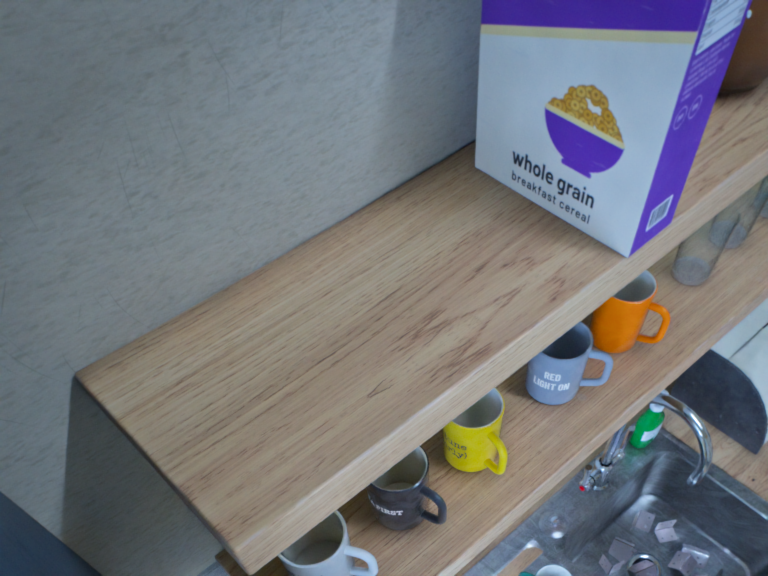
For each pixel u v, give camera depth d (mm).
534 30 480
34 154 382
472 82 582
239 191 486
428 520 763
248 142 467
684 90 436
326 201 549
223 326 507
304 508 436
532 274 536
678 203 580
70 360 478
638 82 447
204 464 443
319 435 455
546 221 569
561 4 454
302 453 447
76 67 371
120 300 475
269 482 436
